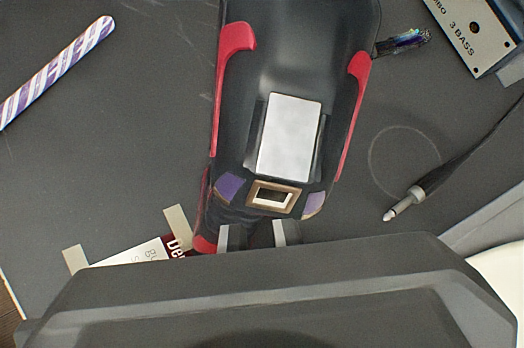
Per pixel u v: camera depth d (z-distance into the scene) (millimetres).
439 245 145
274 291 131
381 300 127
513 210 467
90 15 430
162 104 424
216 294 132
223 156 251
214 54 446
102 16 433
